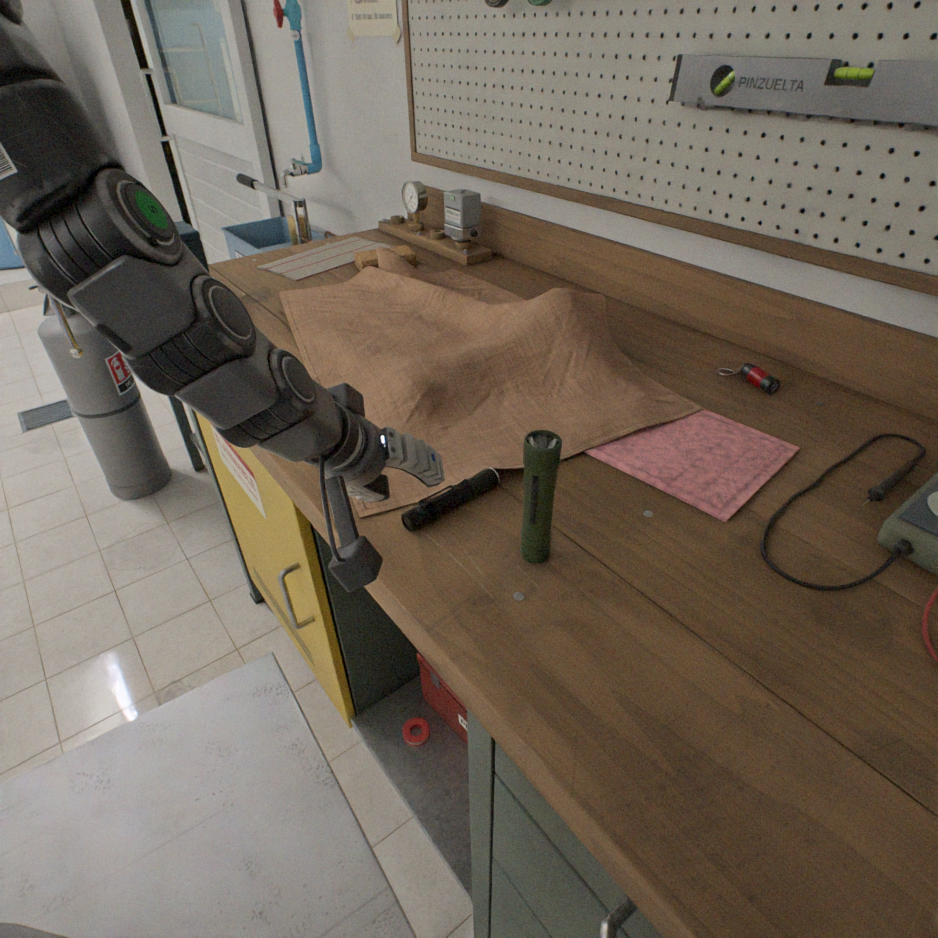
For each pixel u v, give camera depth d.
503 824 0.641
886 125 0.648
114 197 0.255
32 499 2.045
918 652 0.458
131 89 3.274
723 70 0.741
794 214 0.756
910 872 0.340
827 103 0.650
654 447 0.674
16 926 0.272
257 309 1.028
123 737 0.392
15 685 1.464
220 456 1.246
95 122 4.136
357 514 0.598
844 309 0.772
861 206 0.695
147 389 2.656
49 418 2.474
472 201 1.150
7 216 0.253
